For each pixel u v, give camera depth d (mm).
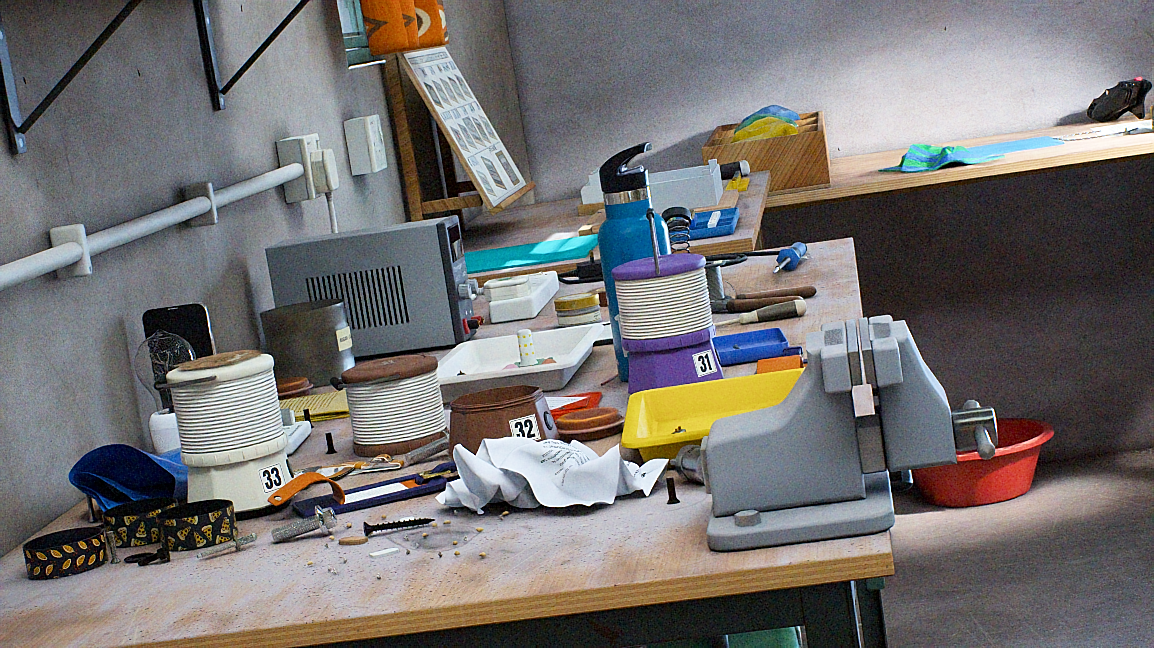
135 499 1970
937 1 5217
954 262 5309
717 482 1556
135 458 2017
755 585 1472
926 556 4671
